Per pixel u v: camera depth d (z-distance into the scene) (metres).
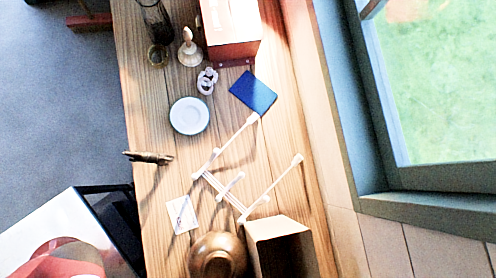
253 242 0.645
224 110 0.904
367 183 0.651
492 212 0.333
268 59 0.948
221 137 0.890
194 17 0.939
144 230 0.824
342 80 0.682
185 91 0.898
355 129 0.668
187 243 0.832
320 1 0.707
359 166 0.655
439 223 0.415
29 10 1.768
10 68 1.703
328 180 0.828
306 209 0.888
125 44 0.898
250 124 0.908
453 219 0.389
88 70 1.756
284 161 0.903
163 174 0.853
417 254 0.494
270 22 0.969
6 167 1.620
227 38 0.809
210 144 0.883
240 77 0.920
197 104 0.883
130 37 0.904
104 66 1.771
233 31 0.814
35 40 1.745
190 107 0.886
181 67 0.909
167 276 0.813
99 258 0.635
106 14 1.734
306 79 0.864
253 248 0.681
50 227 0.937
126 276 0.942
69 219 0.948
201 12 0.813
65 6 1.798
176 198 0.847
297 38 0.880
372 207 0.591
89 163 1.676
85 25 1.721
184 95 0.896
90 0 1.823
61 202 0.952
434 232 0.445
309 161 0.912
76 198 0.960
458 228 0.383
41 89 1.706
